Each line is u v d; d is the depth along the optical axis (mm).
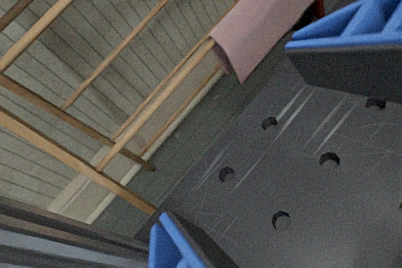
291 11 676
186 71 586
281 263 186
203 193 230
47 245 118
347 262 173
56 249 122
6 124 449
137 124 571
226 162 235
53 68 853
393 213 175
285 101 239
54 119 925
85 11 836
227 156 237
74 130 987
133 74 1031
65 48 848
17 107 840
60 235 124
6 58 427
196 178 239
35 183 986
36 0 750
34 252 122
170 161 1175
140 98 1098
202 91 1255
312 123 221
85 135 1022
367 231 176
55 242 120
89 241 139
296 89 240
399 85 53
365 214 180
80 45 871
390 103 205
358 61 55
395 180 182
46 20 437
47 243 118
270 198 208
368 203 183
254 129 238
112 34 917
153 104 577
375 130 201
